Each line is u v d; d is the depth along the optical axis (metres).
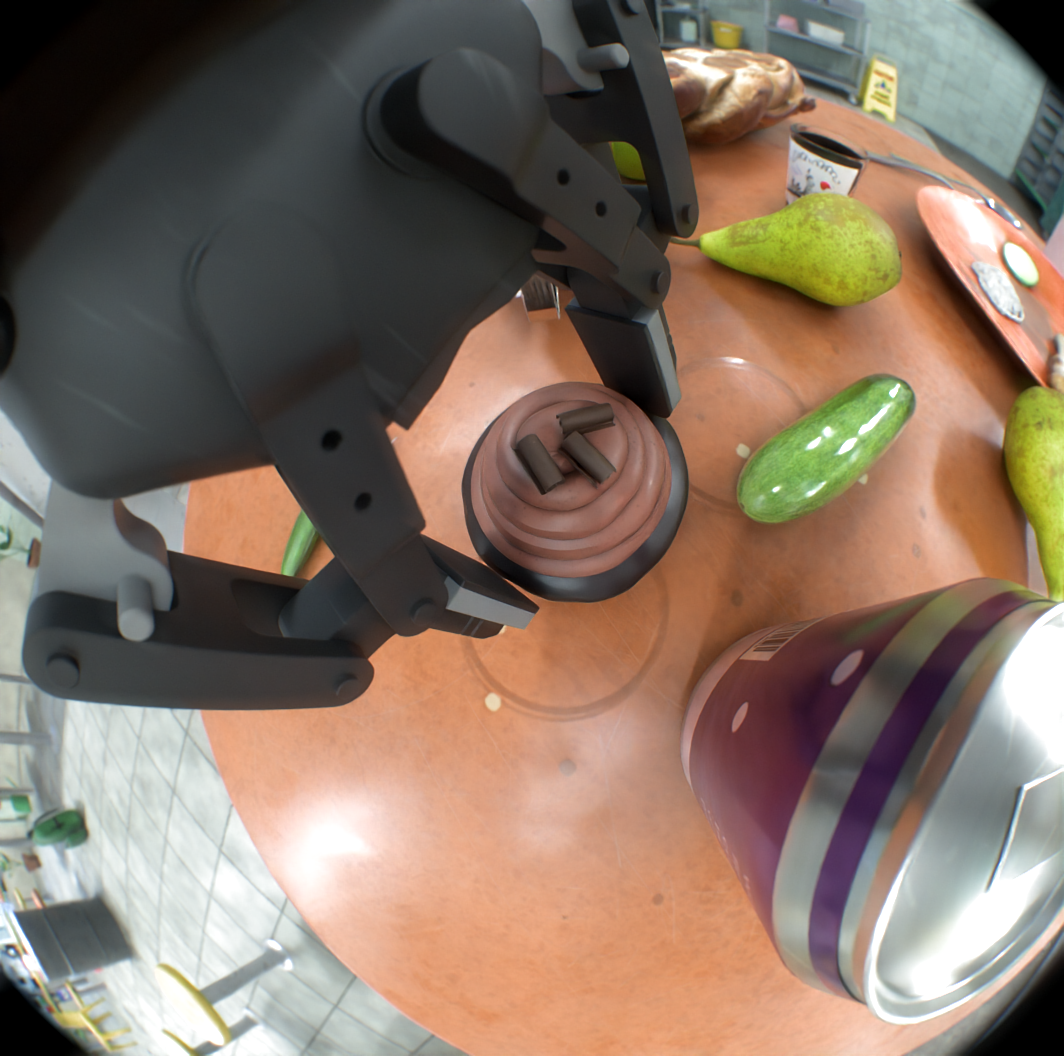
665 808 0.117
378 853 0.129
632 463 0.096
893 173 0.178
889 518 0.125
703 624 0.132
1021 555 0.100
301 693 0.059
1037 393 0.078
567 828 0.121
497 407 0.172
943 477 0.122
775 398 0.148
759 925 0.091
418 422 0.178
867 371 0.142
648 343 0.084
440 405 0.178
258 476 0.193
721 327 0.162
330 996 0.638
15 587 1.449
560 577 0.109
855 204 0.102
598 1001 0.091
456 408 0.176
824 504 0.116
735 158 0.202
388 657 0.151
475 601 0.085
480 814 0.128
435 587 0.072
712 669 0.109
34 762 1.231
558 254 0.060
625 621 0.138
